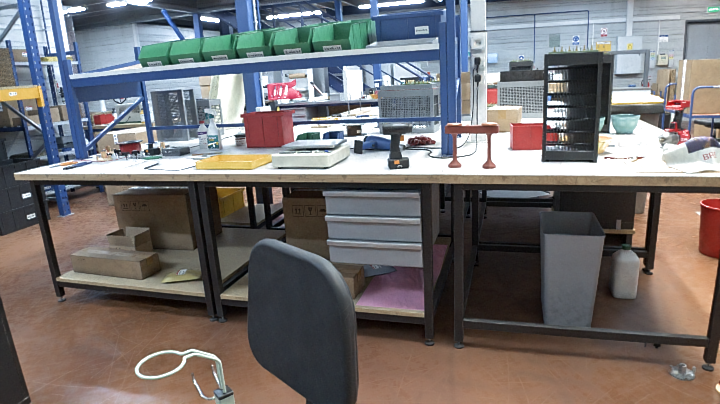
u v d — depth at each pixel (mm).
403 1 10621
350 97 5036
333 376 951
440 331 2439
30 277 3458
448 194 5092
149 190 3424
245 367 2226
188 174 2407
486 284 2934
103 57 10188
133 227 3316
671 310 2473
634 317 2435
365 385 2048
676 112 2335
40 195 2858
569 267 2284
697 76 5216
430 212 2143
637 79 10604
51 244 2938
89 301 3010
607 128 2902
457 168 2129
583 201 3378
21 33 5695
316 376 994
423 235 2180
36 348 2470
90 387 2121
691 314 2417
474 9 2656
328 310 937
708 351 1943
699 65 5184
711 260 3043
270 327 1108
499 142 2784
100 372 2235
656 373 1980
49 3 2923
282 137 3106
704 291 2645
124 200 3358
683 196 4499
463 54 9215
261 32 2893
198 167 2491
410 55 2384
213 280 2599
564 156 2121
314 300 968
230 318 2702
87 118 6002
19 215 4714
